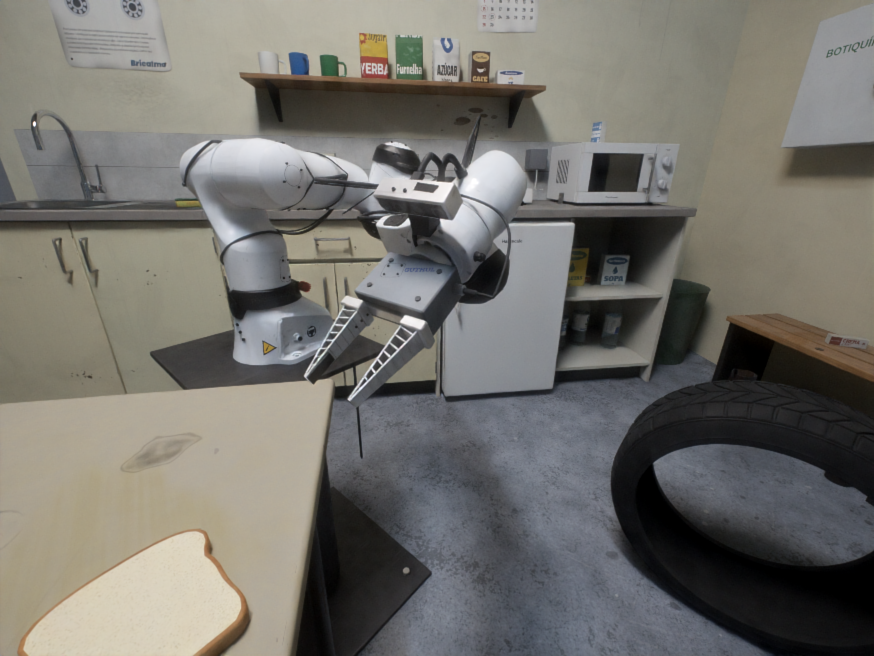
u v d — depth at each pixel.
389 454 1.515
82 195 1.853
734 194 2.099
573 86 1.997
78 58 1.673
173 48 1.708
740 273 2.085
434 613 0.970
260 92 1.812
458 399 1.888
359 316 0.400
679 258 2.454
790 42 1.789
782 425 0.744
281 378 0.675
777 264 1.889
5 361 1.537
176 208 1.451
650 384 2.040
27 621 0.271
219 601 0.270
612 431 1.664
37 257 1.419
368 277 0.415
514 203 0.463
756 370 1.896
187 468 0.410
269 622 0.271
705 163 2.250
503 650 0.897
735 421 0.789
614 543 1.159
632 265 2.130
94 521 0.347
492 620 0.956
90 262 1.451
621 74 2.010
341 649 0.885
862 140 1.420
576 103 2.029
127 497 0.373
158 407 0.515
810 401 0.786
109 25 1.648
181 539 0.315
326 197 0.771
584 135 2.094
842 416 0.749
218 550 0.321
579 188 1.750
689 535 1.123
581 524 1.220
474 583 1.042
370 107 1.899
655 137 2.154
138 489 0.382
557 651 0.896
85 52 1.669
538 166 2.046
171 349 0.781
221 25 1.702
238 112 1.829
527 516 1.247
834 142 1.506
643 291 1.942
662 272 1.905
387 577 1.043
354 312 0.398
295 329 0.742
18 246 1.398
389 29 1.795
